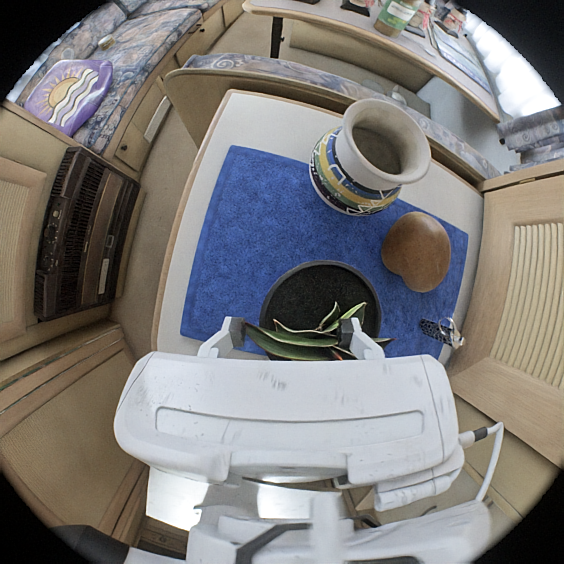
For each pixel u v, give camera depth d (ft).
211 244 0.852
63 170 1.414
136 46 1.520
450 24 0.881
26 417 0.955
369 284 0.640
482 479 0.471
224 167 0.824
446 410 0.311
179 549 1.327
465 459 0.638
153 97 2.386
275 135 0.838
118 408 0.313
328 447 0.302
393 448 0.278
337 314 0.650
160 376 0.398
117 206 2.502
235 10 2.408
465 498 0.957
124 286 3.376
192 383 0.391
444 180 0.911
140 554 0.169
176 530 1.635
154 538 1.337
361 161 0.470
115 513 1.167
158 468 0.283
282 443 0.312
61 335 2.170
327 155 0.608
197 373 0.409
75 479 1.076
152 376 0.395
